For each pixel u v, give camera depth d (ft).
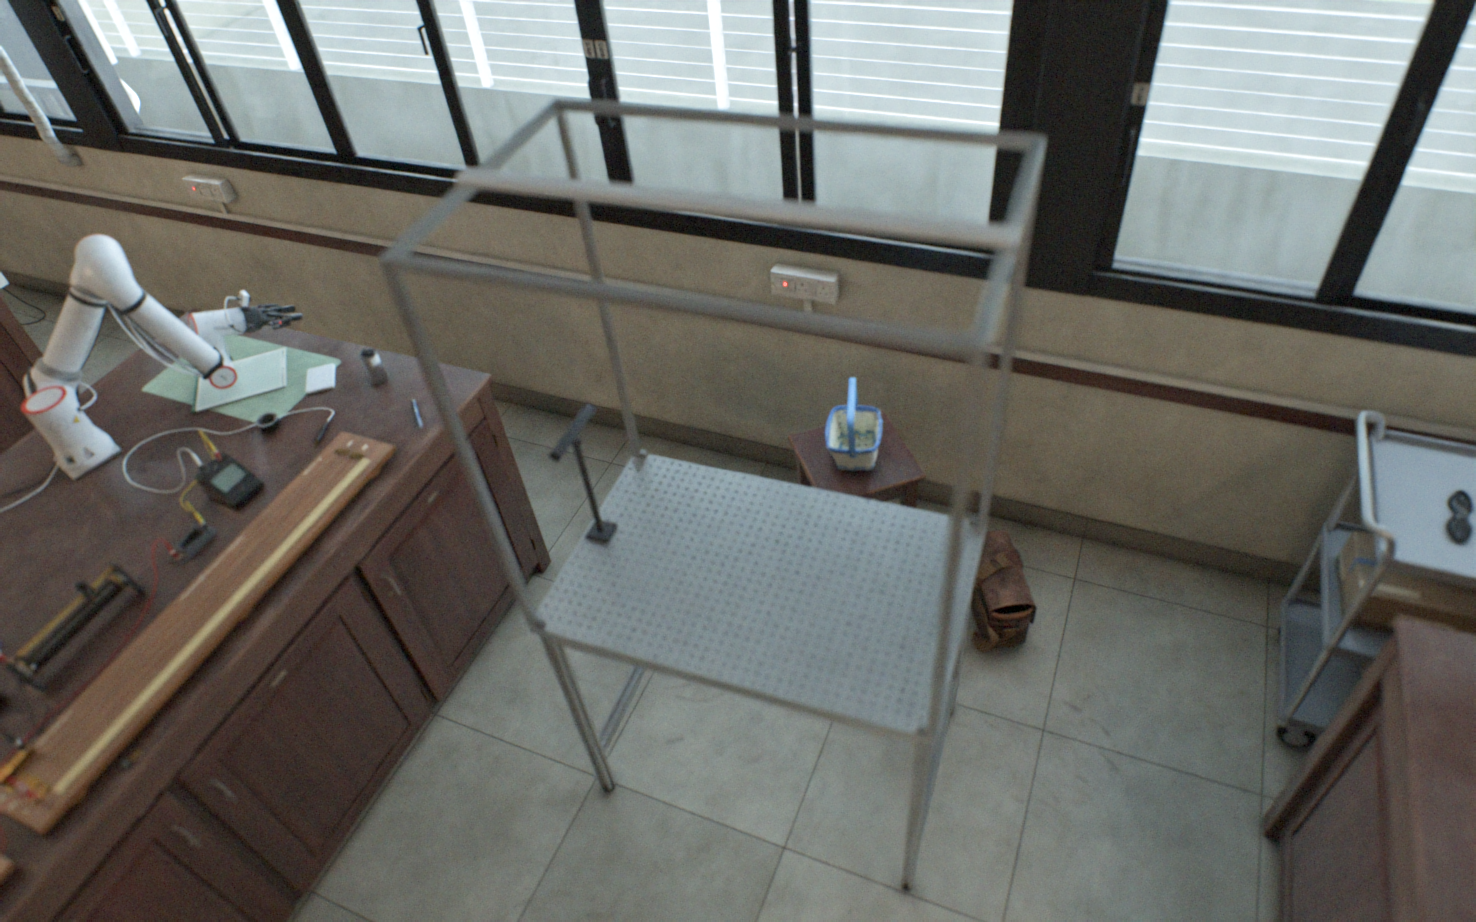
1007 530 10.906
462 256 11.622
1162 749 8.808
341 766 8.306
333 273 13.001
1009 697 9.350
